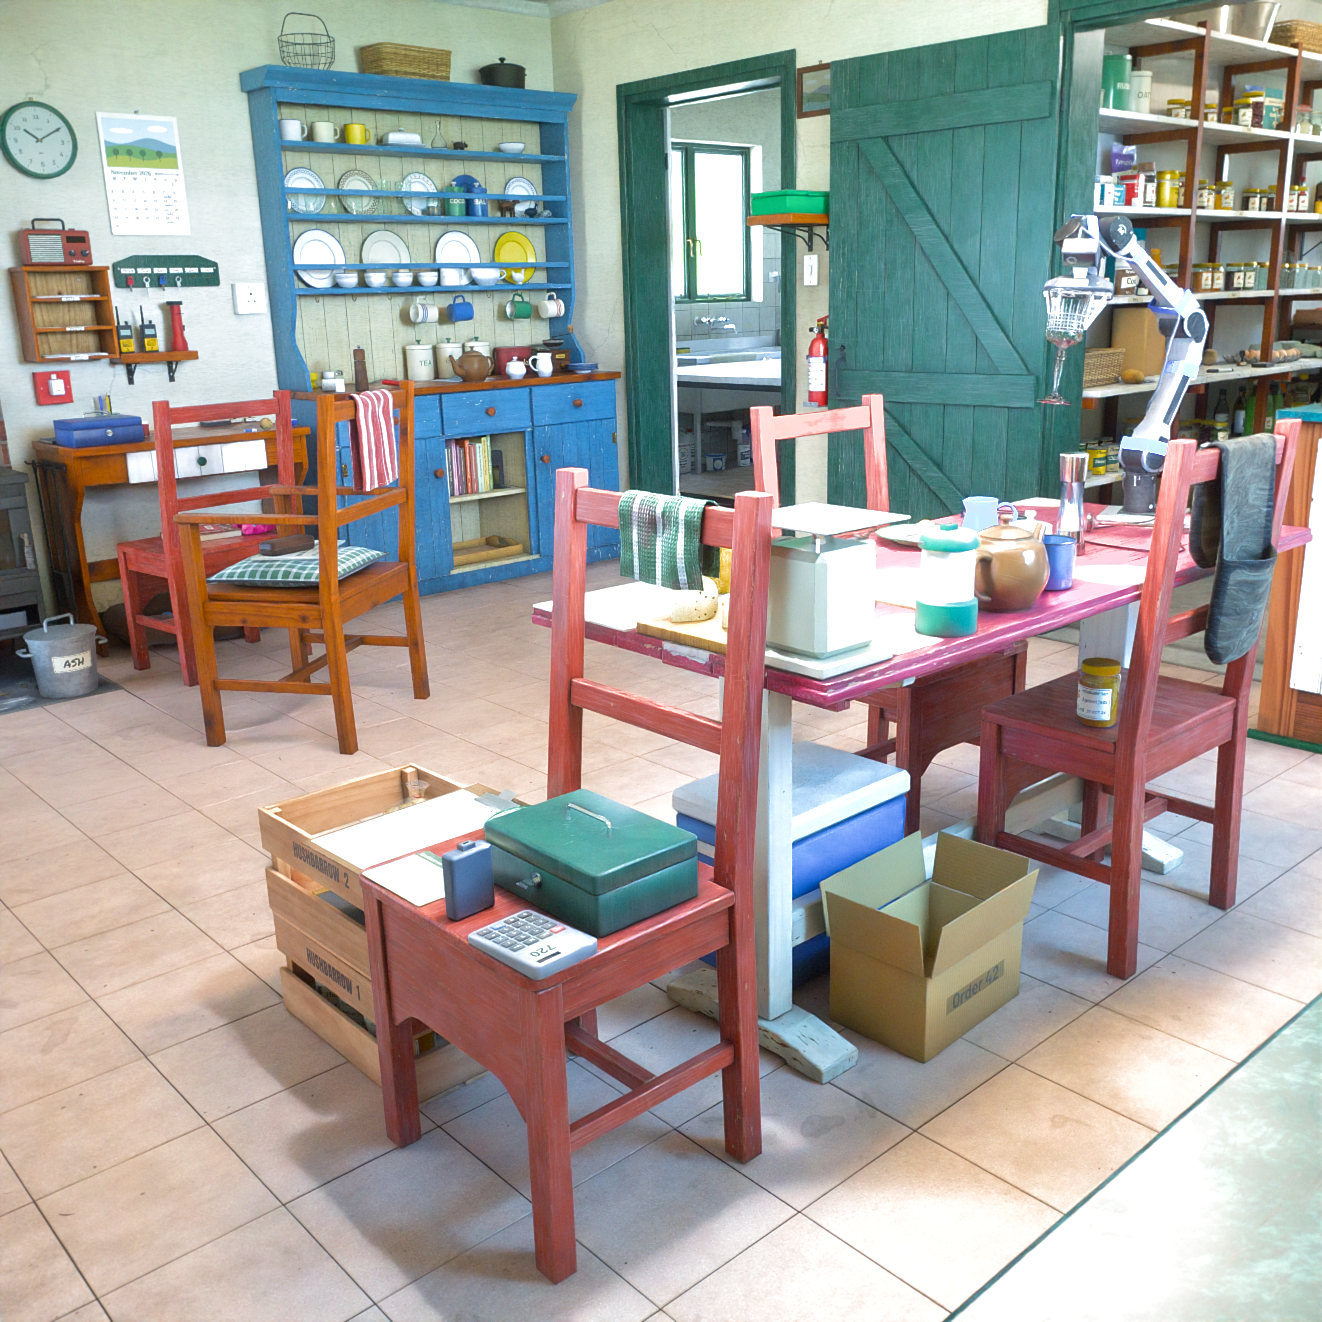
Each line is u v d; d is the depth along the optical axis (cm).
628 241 587.6
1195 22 497.3
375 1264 173.5
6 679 448.3
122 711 411.5
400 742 376.1
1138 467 277.5
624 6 560.4
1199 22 488.1
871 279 480.4
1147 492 277.9
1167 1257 47.2
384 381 540.8
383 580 387.6
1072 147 426.5
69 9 464.8
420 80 533.2
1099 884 276.5
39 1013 237.2
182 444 475.8
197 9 493.8
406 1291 168.6
